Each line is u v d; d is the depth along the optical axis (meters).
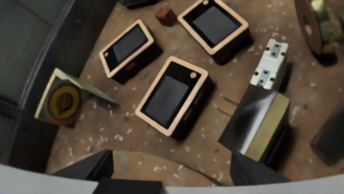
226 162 0.287
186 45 0.375
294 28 0.304
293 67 0.288
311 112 0.260
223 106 0.314
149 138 0.347
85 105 0.433
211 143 0.304
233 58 0.331
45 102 0.359
